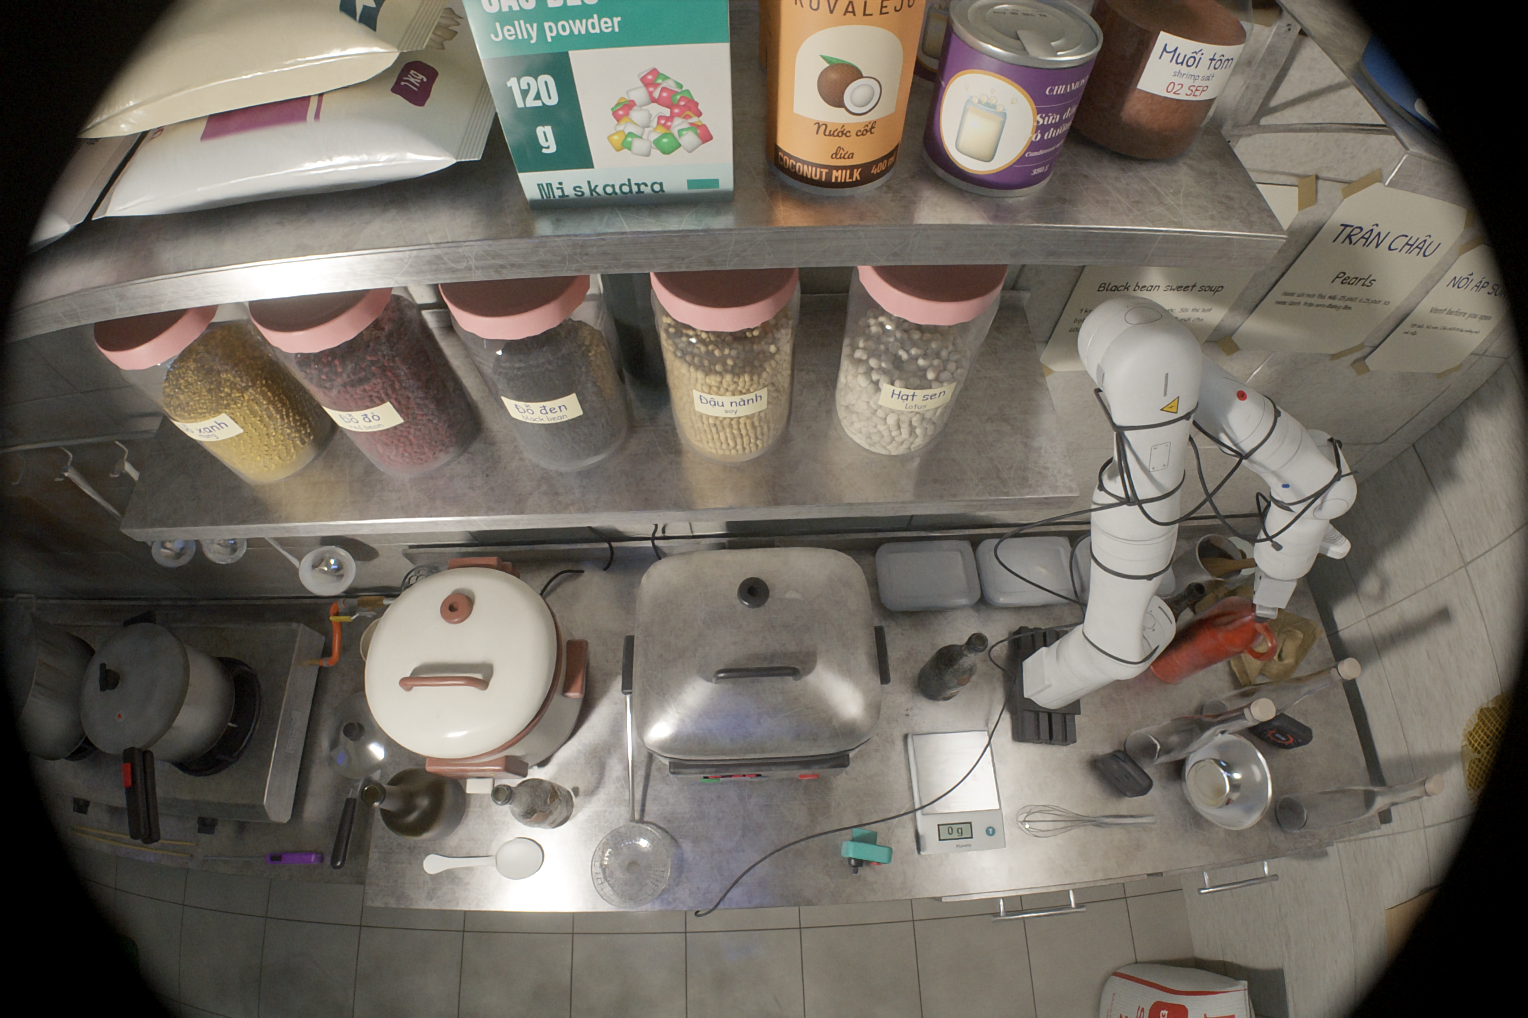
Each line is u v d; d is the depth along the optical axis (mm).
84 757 1199
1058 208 350
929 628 1213
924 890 1017
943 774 1072
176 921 1654
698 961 1674
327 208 354
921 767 1078
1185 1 333
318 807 1289
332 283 355
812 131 322
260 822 1270
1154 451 621
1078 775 1093
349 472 634
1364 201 598
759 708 885
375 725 1267
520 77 282
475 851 1040
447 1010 1602
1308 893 1260
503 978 1644
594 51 275
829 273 697
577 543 1225
